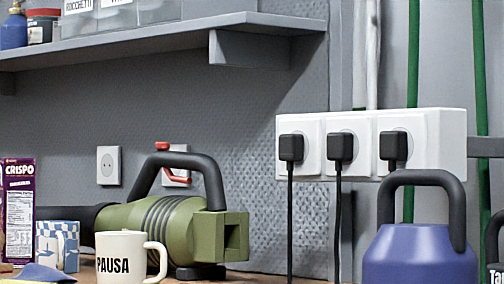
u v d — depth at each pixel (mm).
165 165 2066
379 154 1525
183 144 2273
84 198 2561
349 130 1601
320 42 2023
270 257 2083
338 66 1952
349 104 1958
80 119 2582
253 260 2118
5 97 2892
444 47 1817
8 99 2840
